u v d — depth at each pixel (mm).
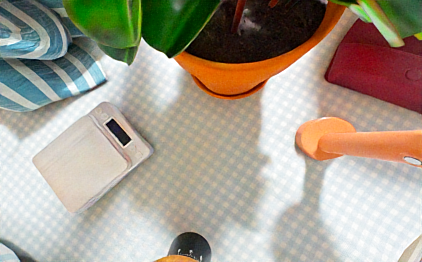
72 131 200
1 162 229
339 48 192
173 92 217
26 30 174
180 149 206
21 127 233
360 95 195
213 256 188
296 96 202
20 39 163
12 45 157
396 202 177
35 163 199
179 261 134
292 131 196
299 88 203
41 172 197
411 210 174
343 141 138
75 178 192
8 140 233
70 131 200
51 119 230
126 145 199
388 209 178
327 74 197
